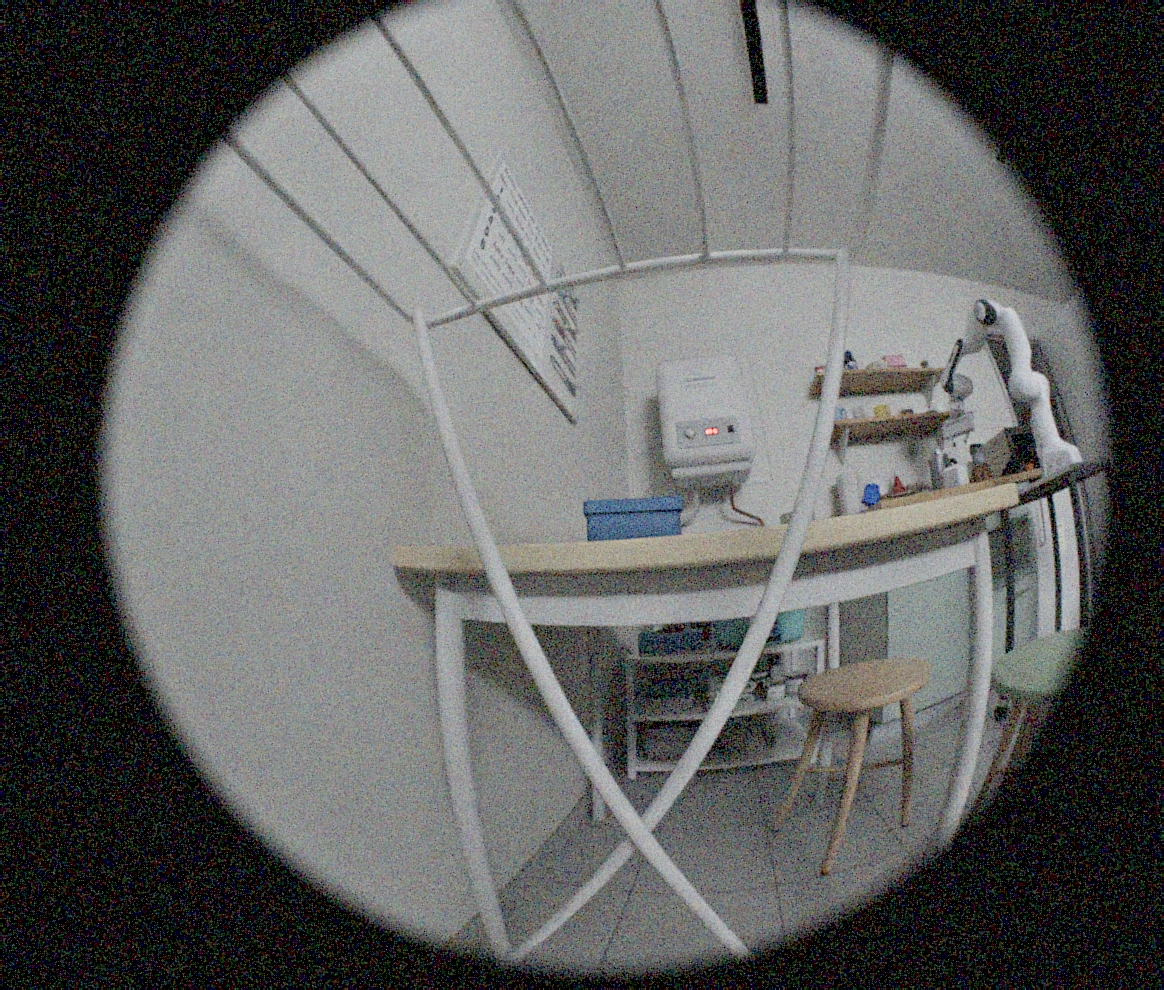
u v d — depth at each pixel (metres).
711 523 1.774
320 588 0.283
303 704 0.215
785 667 1.473
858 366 1.787
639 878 0.444
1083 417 0.931
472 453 0.602
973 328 0.877
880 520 0.268
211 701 0.119
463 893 0.258
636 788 0.938
